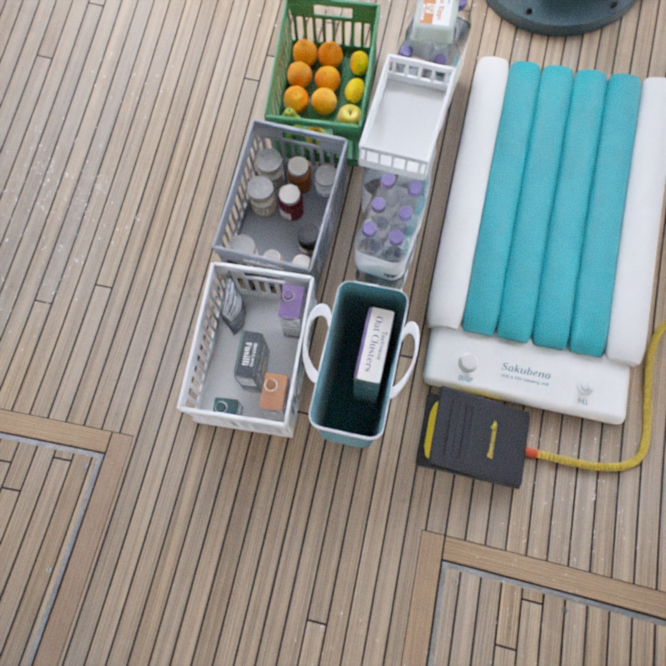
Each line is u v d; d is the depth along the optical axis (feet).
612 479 5.885
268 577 5.756
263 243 6.624
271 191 6.396
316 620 5.648
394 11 7.367
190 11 7.462
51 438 6.171
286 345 6.312
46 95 7.218
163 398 6.236
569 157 6.475
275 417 5.862
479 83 6.755
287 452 6.048
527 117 6.618
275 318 6.393
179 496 5.976
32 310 6.535
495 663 5.516
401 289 6.037
